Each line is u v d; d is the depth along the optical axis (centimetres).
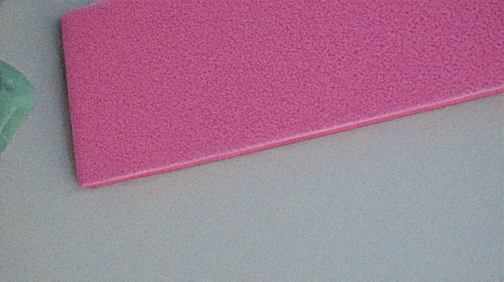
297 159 15.5
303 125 15.1
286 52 15.4
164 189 16.6
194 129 16.0
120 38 16.9
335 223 15.2
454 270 14.2
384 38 14.6
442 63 14.2
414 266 14.5
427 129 14.6
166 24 16.5
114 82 16.9
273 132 15.4
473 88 14.0
